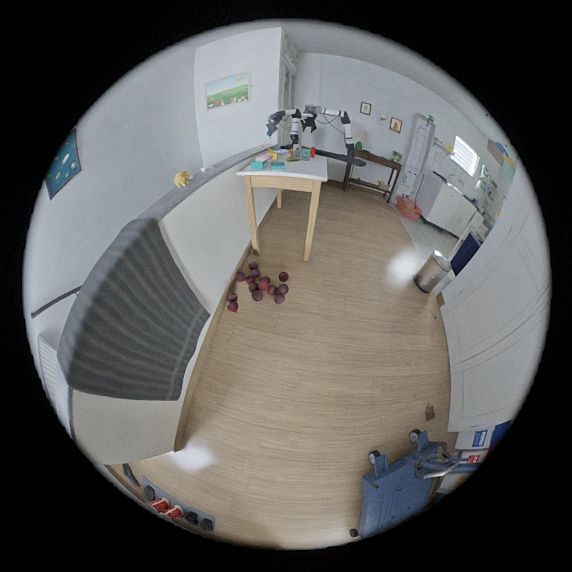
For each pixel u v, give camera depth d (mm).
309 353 939
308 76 1004
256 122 1216
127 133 439
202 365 848
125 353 311
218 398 745
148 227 372
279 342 977
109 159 434
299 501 319
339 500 293
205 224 722
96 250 647
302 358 920
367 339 988
